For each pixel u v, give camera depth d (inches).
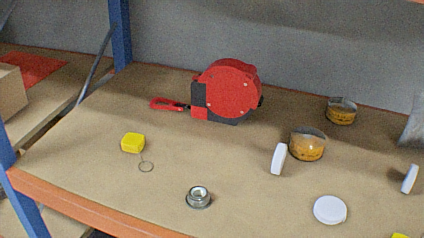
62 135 25.53
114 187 21.27
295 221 19.29
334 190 21.33
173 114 28.28
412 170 19.83
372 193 20.97
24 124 26.56
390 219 19.00
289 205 20.35
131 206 20.03
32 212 25.26
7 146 21.71
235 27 32.04
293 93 31.53
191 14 32.82
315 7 28.36
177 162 23.48
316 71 31.53
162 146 24.86
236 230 18.79
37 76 33.48
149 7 33.90
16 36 42.99
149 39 35.96
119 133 25.99
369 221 19.00
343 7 27.42
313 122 27.72
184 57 35.70
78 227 36.70
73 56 37.89
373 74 29.54
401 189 20.70
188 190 21.33
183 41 34.73
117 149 24.41
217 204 20.42
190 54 35.27
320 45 30.05
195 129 26.65
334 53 29.95
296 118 28.15
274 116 28.33
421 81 27.96
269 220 19.39
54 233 35.56
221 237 18.37
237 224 19.15
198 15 32.64
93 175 22.06
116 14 32.71
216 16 32.08
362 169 22.96
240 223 19.22
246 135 26.14
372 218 19.18
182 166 23.16
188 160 23.68
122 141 24.06
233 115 26.65
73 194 20.53
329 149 24.84
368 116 28.64
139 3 34.02
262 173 22.72
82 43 39.40
